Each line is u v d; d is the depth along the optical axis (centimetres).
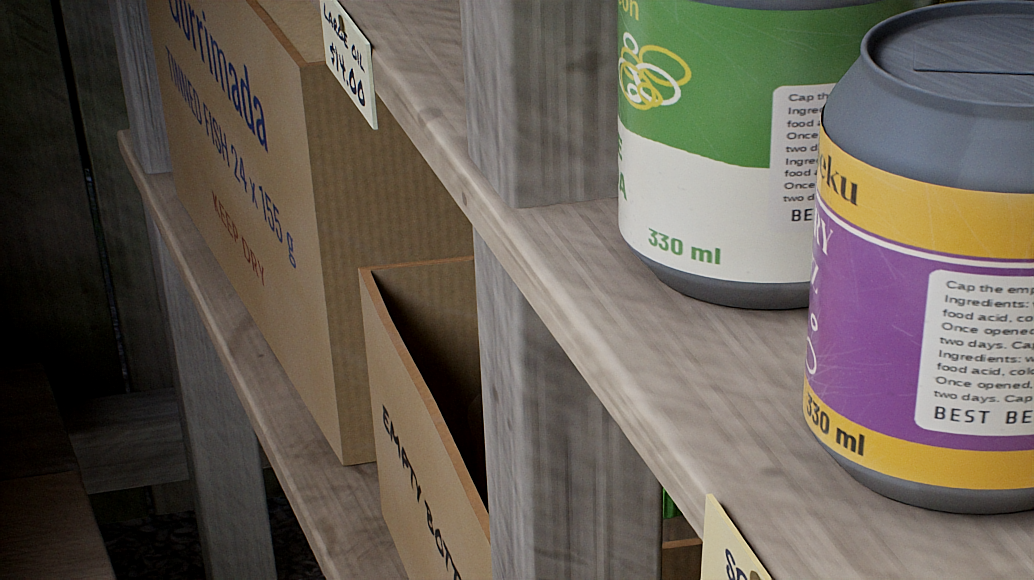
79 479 149.1
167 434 169.3
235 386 128.4
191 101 130.5
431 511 99.9
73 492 147.7
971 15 50.1
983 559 51.5
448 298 108.0
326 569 113.1
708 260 59.1
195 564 179.8
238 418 162.4
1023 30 49.4
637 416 57.2
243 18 111.8
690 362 58.6
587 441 72.1
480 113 66.1
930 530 52.4
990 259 47.3
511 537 75.7
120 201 161.3
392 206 110.2
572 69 63.2
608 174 65.8
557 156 64.9
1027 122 45.8
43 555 141.9
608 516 74.4
